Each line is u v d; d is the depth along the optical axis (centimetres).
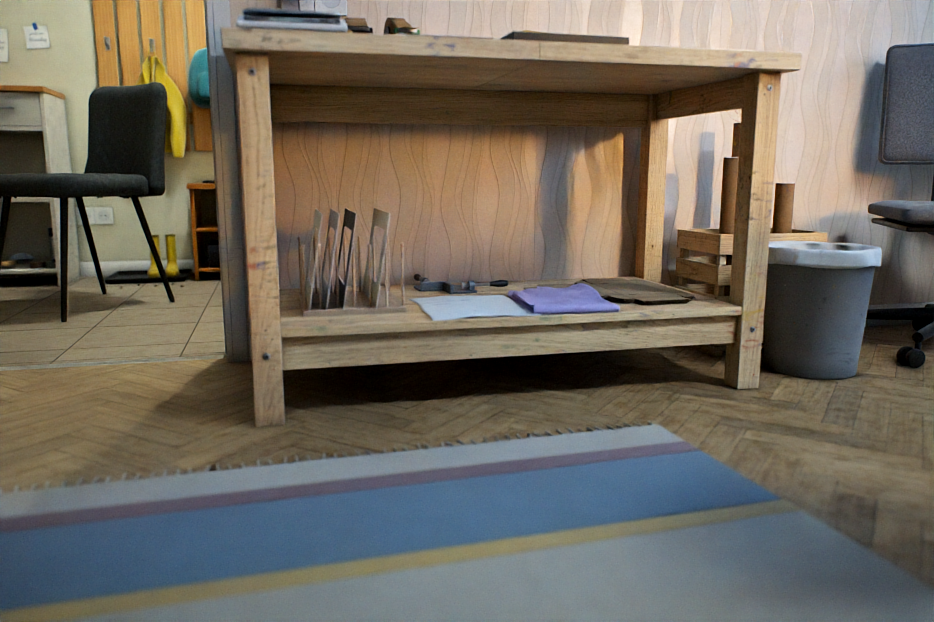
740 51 158.6
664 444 139.9
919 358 197.0
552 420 155.6
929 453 137.1
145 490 119.6
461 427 151.3
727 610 86.6
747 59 159.3
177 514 111.1
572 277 224.8
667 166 225.8
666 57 154.9
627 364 201.5
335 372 193.4
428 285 196.8
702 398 170.9
